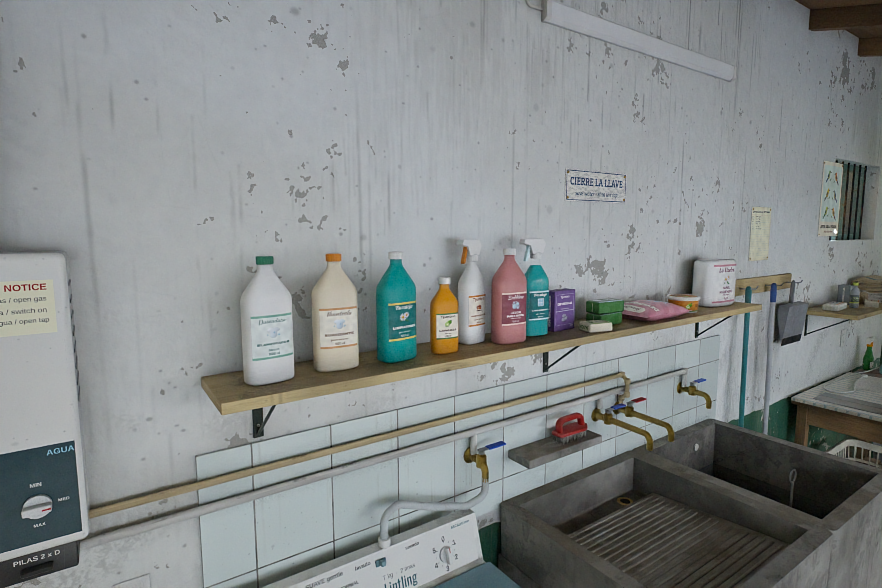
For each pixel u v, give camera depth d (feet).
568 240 5.842
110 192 3.318
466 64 4.816
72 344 2.895
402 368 3.925
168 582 3.738
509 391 5.475
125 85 3.311
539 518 5.232
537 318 5.035
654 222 6.759
